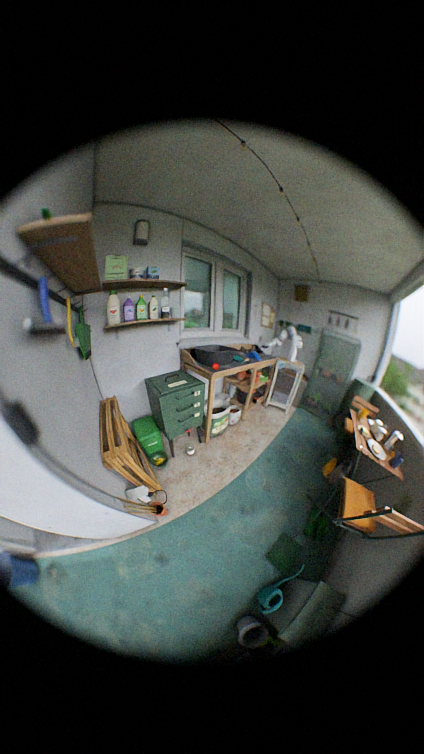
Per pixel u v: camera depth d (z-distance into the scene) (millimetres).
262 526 552
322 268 706
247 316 1658
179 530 570
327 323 1306
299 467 977
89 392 598
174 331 1118
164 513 607
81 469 228
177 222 472
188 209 345
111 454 454
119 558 265
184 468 1104
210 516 685
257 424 1652
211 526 608
